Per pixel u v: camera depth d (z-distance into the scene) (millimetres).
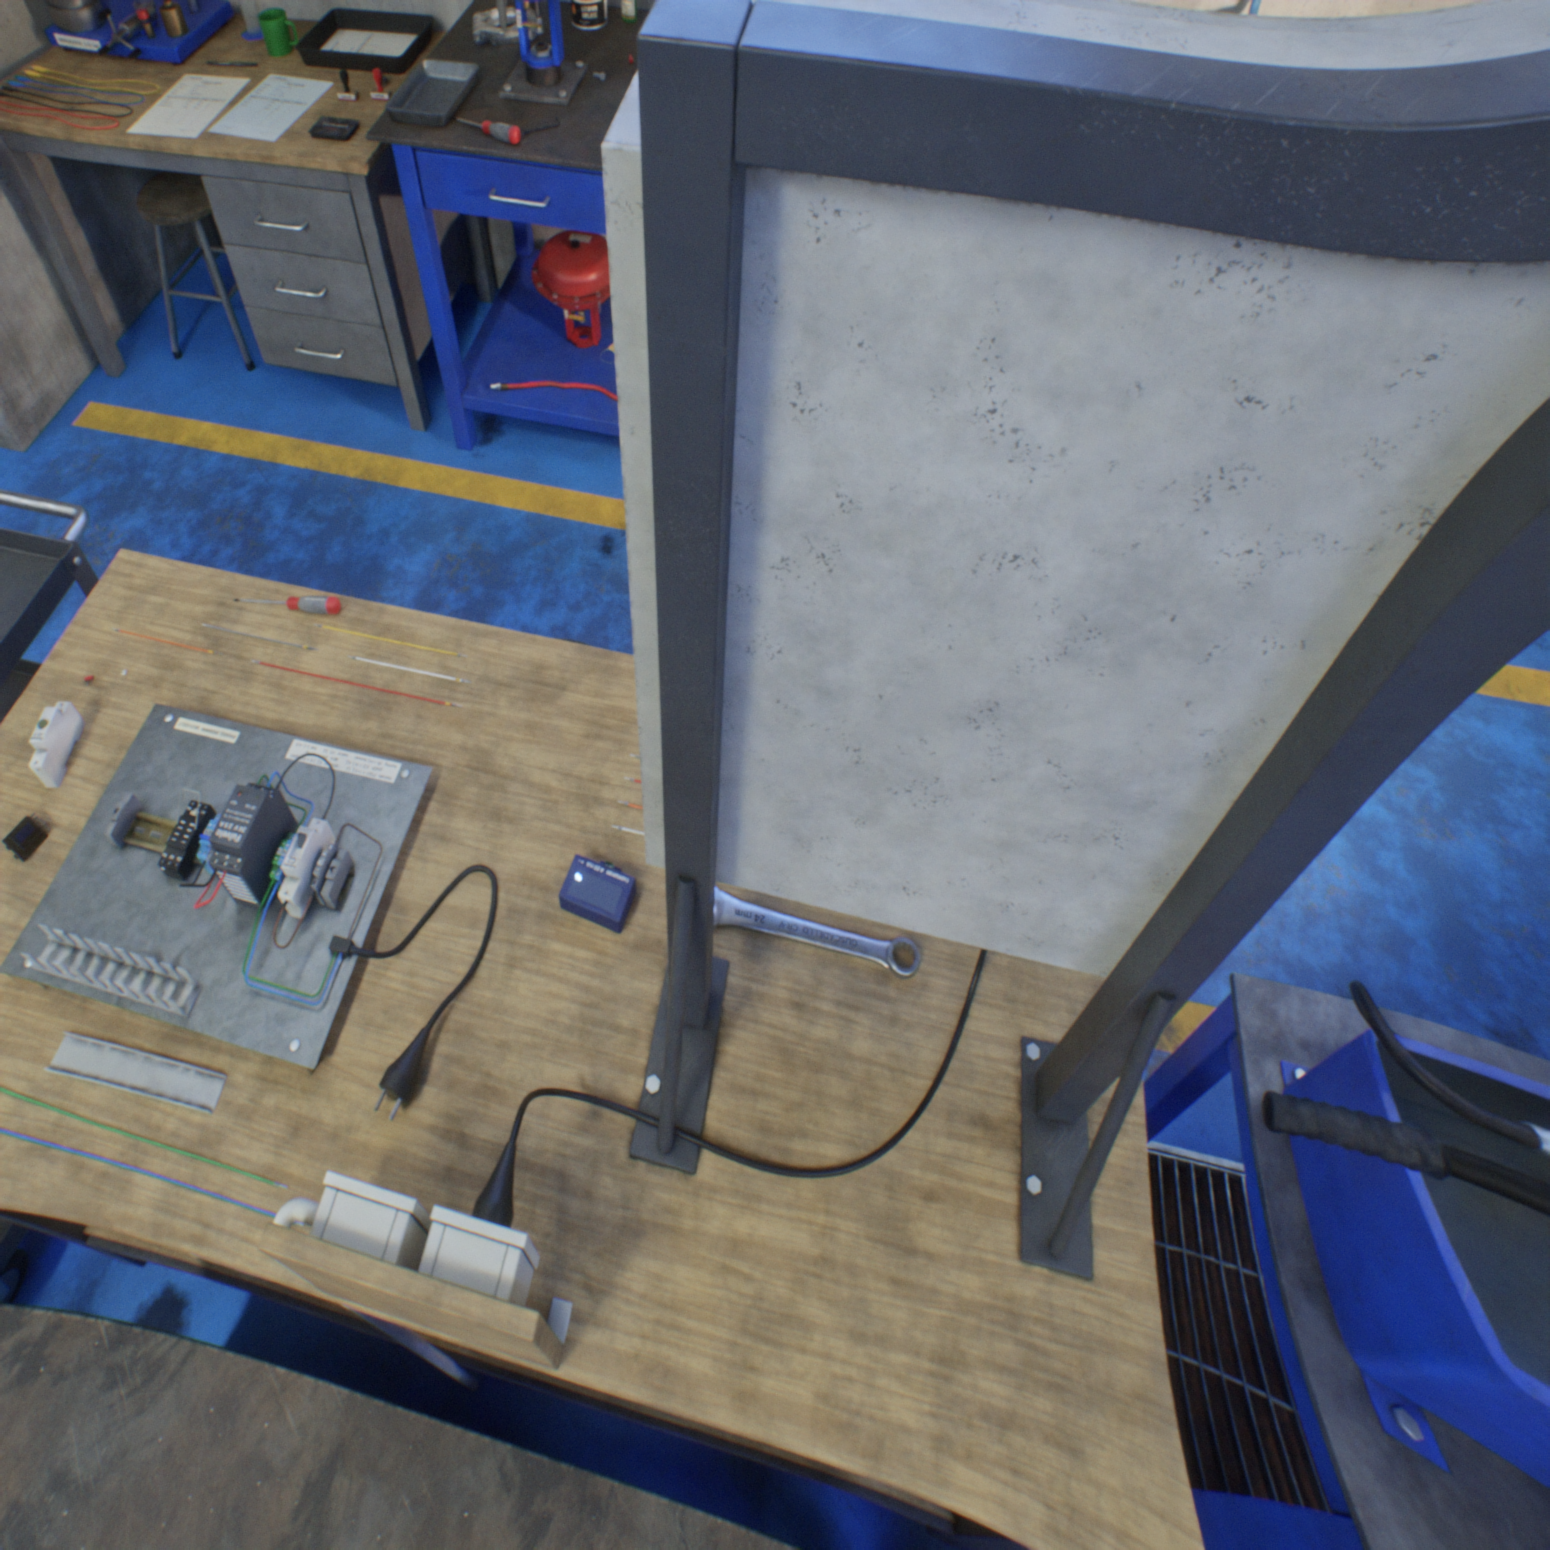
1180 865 686
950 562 543
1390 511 454
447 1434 860
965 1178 930
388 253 2509
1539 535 400
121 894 1075
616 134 431
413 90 2280
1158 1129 1583
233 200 2474
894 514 529
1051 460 482
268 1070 987
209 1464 856
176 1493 849
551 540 2617
